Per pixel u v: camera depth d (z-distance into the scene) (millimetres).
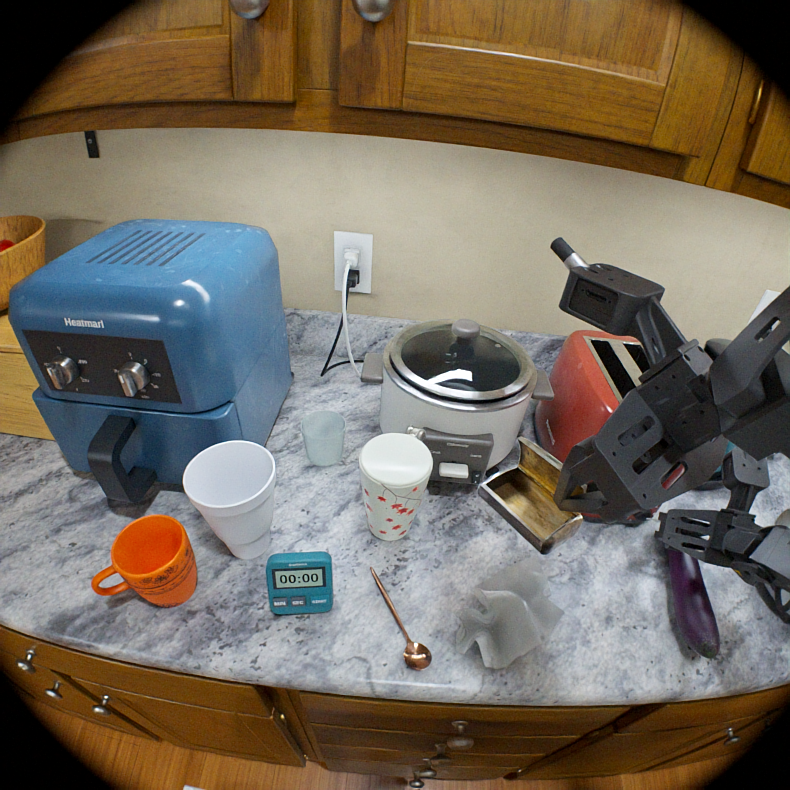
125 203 720
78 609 445
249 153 667
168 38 318
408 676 436
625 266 760
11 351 525
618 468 200
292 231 750
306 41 338
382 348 876
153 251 495
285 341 709
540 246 747
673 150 361
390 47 325
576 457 264
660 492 203
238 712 568
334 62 349
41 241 595
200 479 476
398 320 843
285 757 819
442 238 748
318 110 375
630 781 1010
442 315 844
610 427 214
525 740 589
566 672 449
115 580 480
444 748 613
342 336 862
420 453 507
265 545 529
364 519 589
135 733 867
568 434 613
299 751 816
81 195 709
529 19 310
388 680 431
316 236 755
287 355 730
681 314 814
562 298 252
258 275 550
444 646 465
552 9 303
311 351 888
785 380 172
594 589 533
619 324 229
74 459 550
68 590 460
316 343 875
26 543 497
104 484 480
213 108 374
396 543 564
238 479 520
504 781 1018
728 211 680
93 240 518
